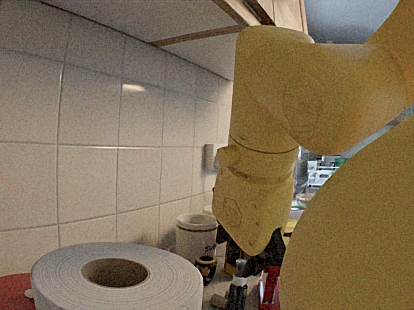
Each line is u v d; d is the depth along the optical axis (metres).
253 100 0.224
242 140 0.246
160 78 0.699
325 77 0.139
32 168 0.412
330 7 2.082
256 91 0.211
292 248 0.081
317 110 0.142
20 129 0.396
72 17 0.477
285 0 0.609
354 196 0.061
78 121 0.497
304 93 0.150
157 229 0.679
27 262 0.378
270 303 0.389
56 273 0.134
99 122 0.539
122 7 0.460
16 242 0.368
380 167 0.056
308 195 1.215
